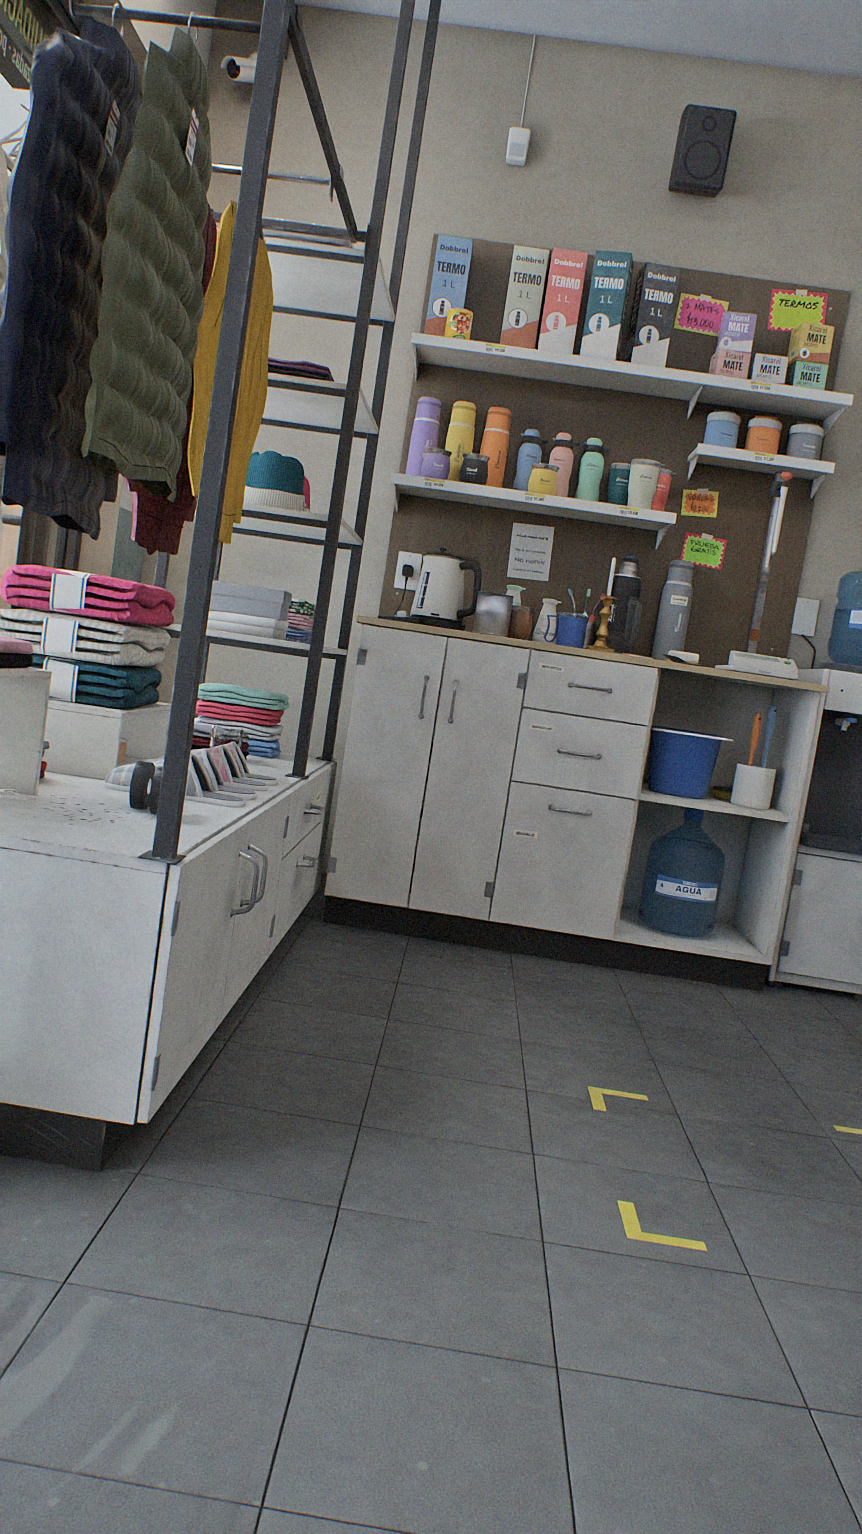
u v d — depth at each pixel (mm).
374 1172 1783
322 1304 1402
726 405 3525
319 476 3626
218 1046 2224
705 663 3603
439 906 3267
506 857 3246
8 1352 1221
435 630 3203
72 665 2325
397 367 3585
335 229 2715
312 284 3015
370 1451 1153
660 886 3363
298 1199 1660
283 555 3652
